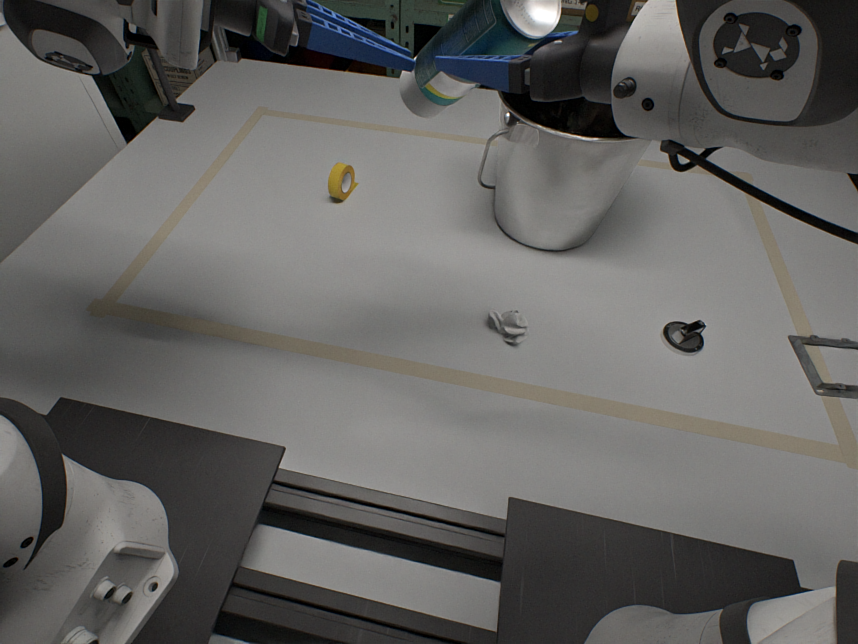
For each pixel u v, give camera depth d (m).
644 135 0.312
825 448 0.596
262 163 0.947
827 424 0.617
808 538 0.529
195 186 0.895
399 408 0.617
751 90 0.208
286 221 0.840
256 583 0.454
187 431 0.542
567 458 0.580
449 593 0.488
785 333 0.709
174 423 0.547
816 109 0.199
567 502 0.548
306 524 0.526
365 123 1.049
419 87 0.472
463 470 0.568
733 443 0.598
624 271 0.782
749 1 0.175
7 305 0.708
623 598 0.448
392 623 0.437
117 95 1.620
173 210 0.851
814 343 0.695
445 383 0.642
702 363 0.672
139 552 0.415
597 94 0.332
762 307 0.740
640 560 0.469
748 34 0.185
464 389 0.637
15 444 0.311
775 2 0.169
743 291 0.761
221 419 0.602
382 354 0.669
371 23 1.556
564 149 0.631
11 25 0.369
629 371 0.661
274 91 1.129
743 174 0.961
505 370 0.657
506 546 0.474
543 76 0.330
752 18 0.179
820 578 0.504
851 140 0.220
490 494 0.551
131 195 0.875
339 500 0.511
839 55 0.172
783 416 0.623
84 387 0.626
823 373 0.666
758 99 0.210
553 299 0.741
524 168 0.692
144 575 0.441
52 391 0.621
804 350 0.675
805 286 0.771
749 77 0.202
